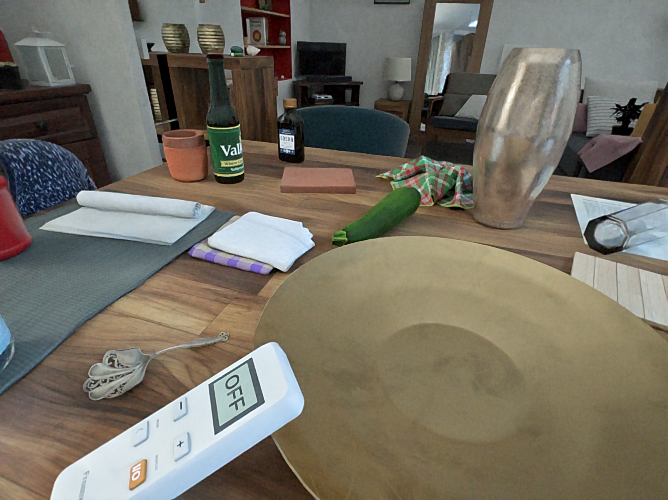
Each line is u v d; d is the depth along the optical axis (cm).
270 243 44.9
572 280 35.7
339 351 31.1
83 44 139.2
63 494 20.0
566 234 55.6
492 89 49.9
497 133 49.2
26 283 40.1
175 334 34.2
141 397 28.1
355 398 27.2
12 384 28.4
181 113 161.8
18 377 28.8
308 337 30.9
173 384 29.2
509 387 29.5
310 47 409.2
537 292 36.7
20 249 44.8
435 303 37.9
